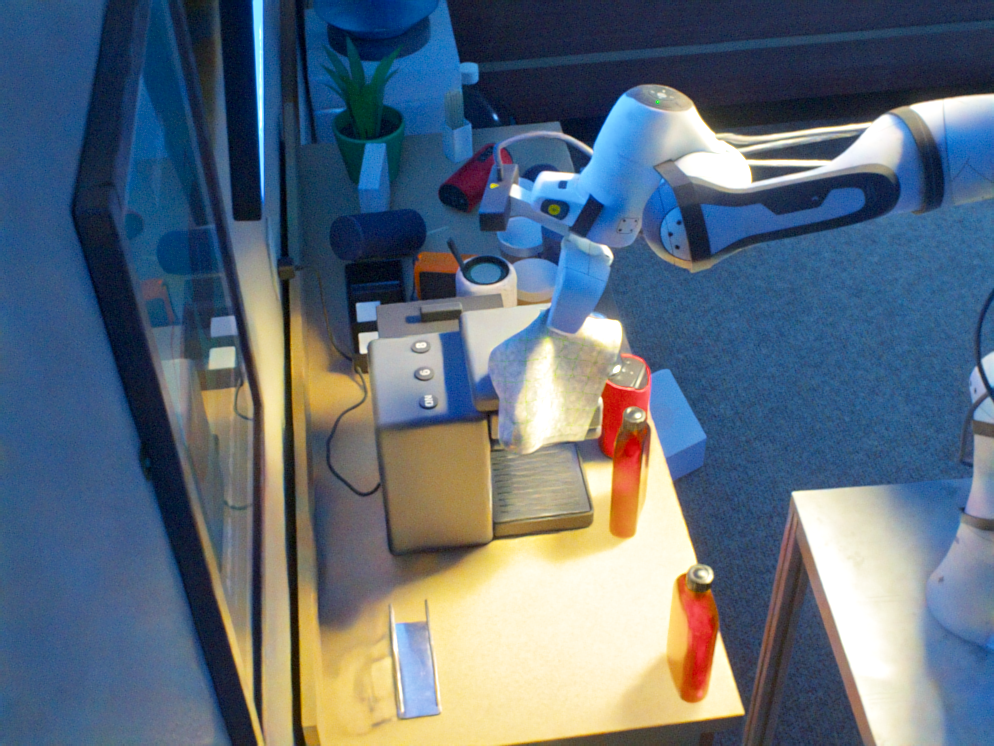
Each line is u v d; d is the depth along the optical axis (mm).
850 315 3612
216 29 1585
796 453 3237
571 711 1687
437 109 2830
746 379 3433
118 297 751
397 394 1735
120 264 736
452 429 1712
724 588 2939
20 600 544
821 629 2853
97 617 673
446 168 2591
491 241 2415
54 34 718
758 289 3701
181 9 1102
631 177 1440
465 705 1697
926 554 1866
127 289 748
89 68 803
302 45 4231
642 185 1450
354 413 2093
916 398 3369
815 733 2667
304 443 1908
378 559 1875
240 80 1223
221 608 959
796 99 4266
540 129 2687
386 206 2450
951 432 3279
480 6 3875
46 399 619
